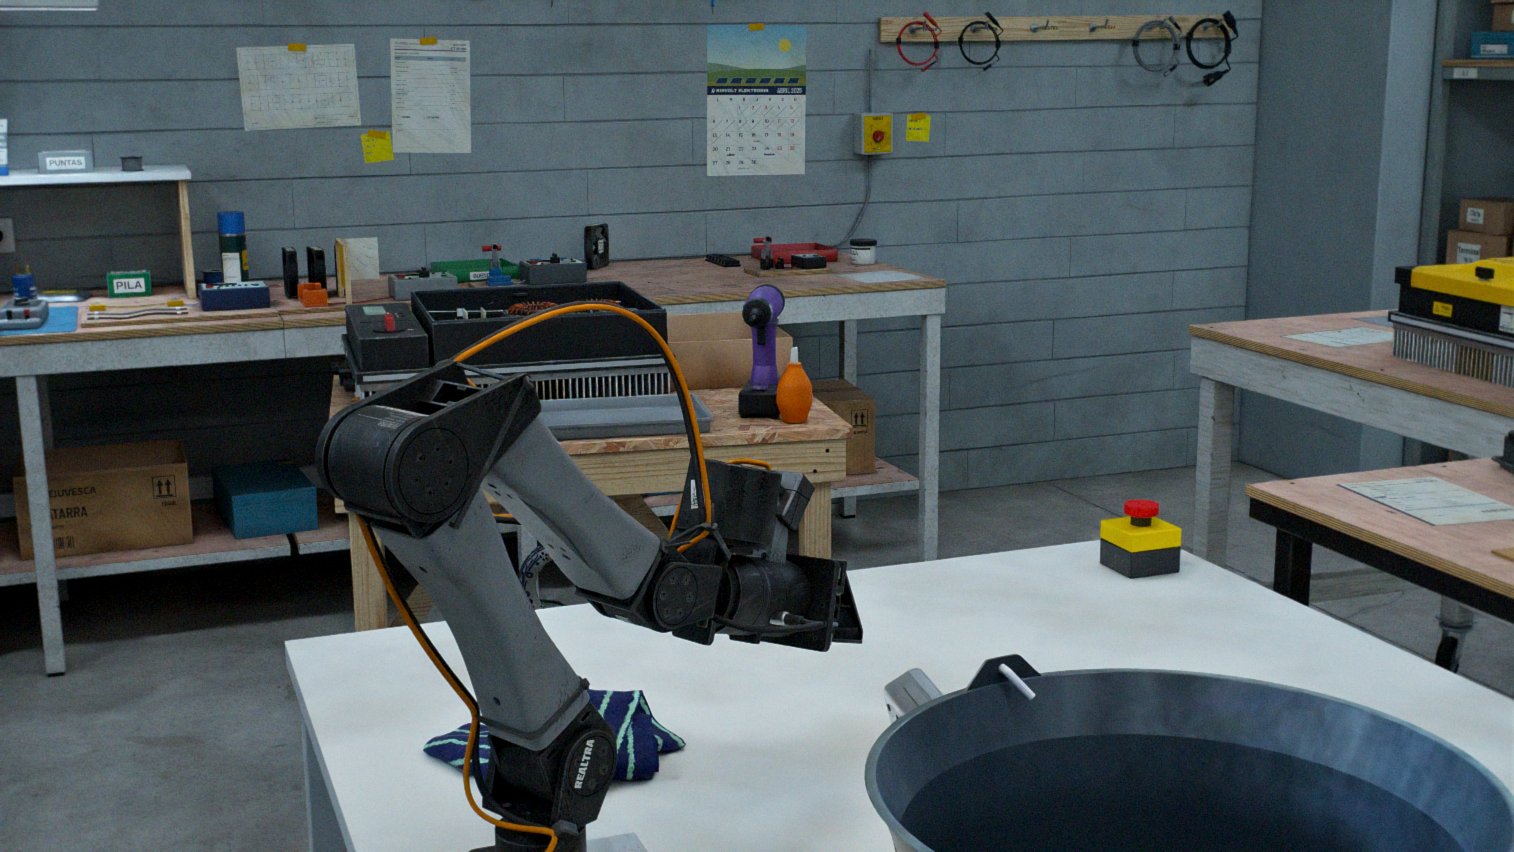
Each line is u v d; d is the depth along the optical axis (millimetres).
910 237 5240
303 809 3241
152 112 4439
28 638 4198
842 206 5144
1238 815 1029
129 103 4417
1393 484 2321
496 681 1167
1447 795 923
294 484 4297
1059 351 5498
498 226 4802
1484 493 2276
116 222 4463
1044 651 1782
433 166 4708
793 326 5167
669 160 4933
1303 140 5362
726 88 4945
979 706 1021
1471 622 3812
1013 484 5541
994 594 1967
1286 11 5388
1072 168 5382
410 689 1696
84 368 3819
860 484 4681
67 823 3197
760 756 1528
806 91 5033
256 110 4522
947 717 1004
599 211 4892
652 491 2666
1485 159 5170
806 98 5037
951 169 5241
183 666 3995
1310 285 5388
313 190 4613
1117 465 5659
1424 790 940
